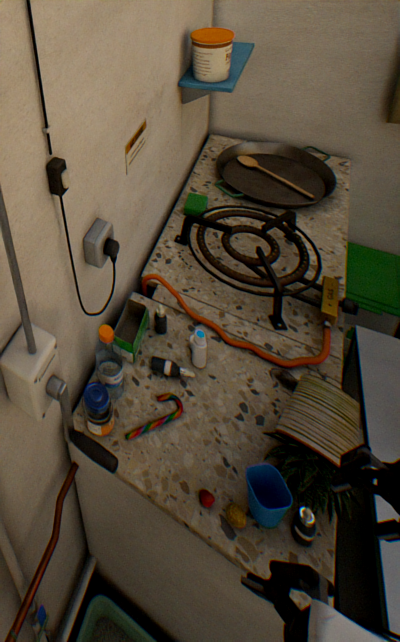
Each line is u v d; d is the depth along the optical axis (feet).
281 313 3.572
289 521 2.565
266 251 4.285
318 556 2.421
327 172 4.983
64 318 3.038
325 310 3.453
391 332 4.868
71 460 3.388
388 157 5.066
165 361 3.415
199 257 4.361
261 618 2.642
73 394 3.380
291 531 2.512
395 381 3.529
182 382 3.348
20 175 2.308
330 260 4.071
